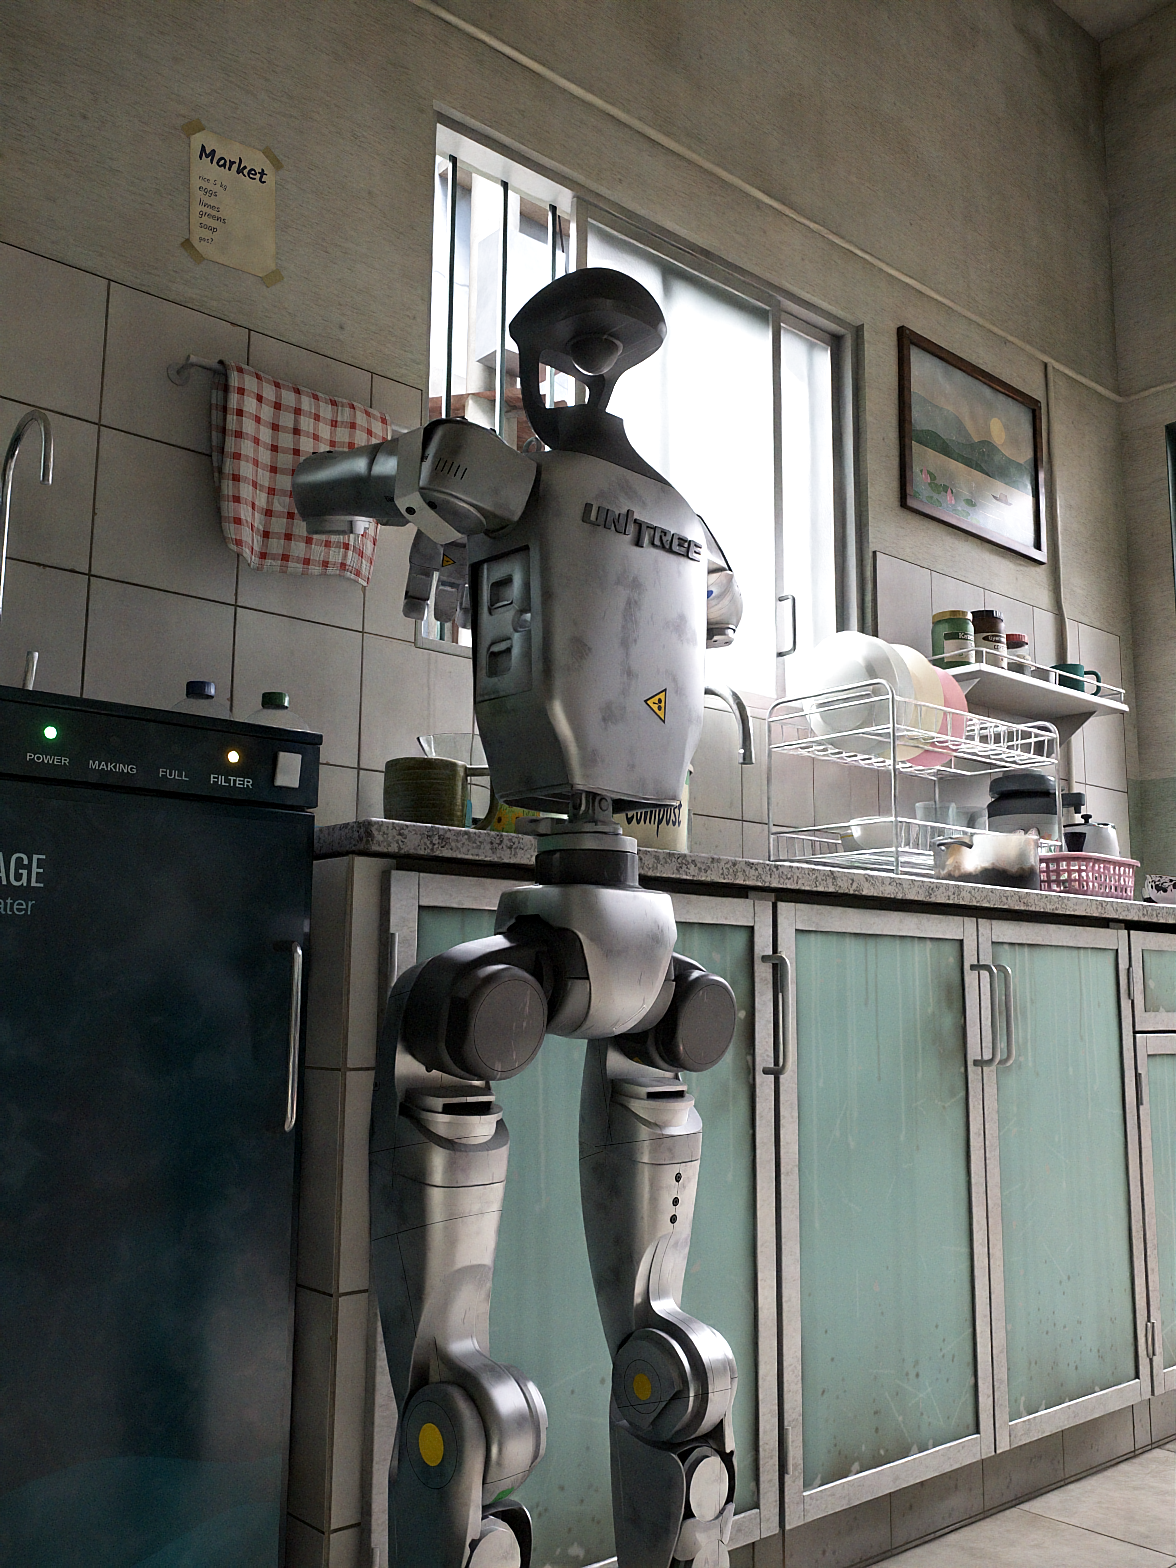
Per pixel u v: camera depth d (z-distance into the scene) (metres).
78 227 1.803
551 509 1.121
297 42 2.062
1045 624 3.277
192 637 1.834
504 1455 0.993
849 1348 1.681
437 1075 1.102
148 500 1.815
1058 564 3.339
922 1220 1.802
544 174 2.397
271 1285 1.223
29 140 1.772
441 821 1.456
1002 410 3.258
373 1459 1.239
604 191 2.474
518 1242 1.375
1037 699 2.984
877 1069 1.776
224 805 1.245
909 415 2.983
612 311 1.195
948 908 1.951
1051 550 3.351
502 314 2.396
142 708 1.203
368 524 1.278
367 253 2.104
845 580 2.875
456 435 1.116
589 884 1.133
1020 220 3.431
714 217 2.654
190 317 1.885
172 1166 1.176
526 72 2.368
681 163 2.608
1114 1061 2.163
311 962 1.345
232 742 1.257
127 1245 1.144
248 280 1.961
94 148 1.830
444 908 1.361
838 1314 1.675
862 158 3.007
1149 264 3.648
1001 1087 1.953
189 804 1.223
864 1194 1.731
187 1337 1.168
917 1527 1.751
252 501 1.836
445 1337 1.050
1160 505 3.551
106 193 1.834
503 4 2.350
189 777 1.226
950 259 3.197
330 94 2.092
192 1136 1.191
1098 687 3.105
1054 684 2.906
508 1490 1.007
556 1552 1.363
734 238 2.687
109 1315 1.128
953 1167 1.859
